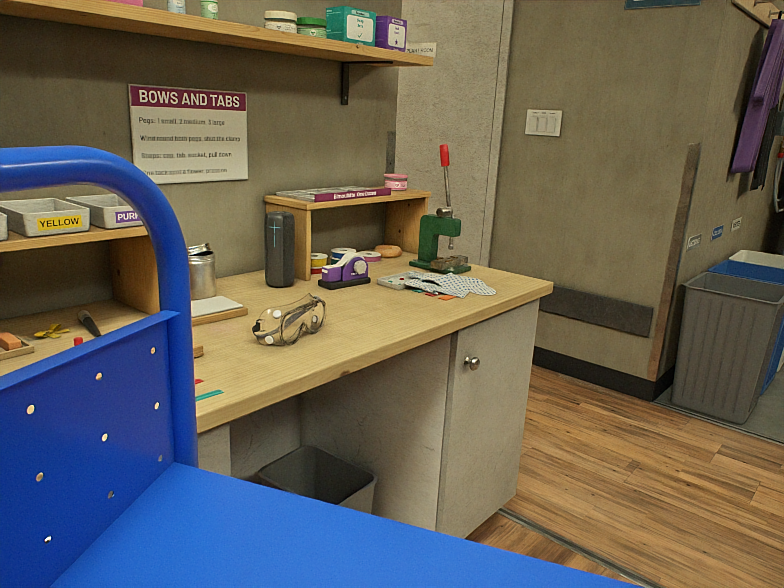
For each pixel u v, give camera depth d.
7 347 1.024
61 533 0.435
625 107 2.638
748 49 2.737
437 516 1.577
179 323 0.513
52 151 0.376
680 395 2.760
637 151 2.640
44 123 1.178
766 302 2.443
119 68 1.262
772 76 2.763
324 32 1.465
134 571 0.442
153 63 1.313
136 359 0.483
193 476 0.530
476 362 1.454
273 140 1.599
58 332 1.139
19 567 0.405
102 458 0.463
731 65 2.583
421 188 3.430
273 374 1.011
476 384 1.545
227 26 1.207
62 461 0.427
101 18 1.069
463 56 3.103
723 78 2.534
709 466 2.290
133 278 1.275
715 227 3.011
